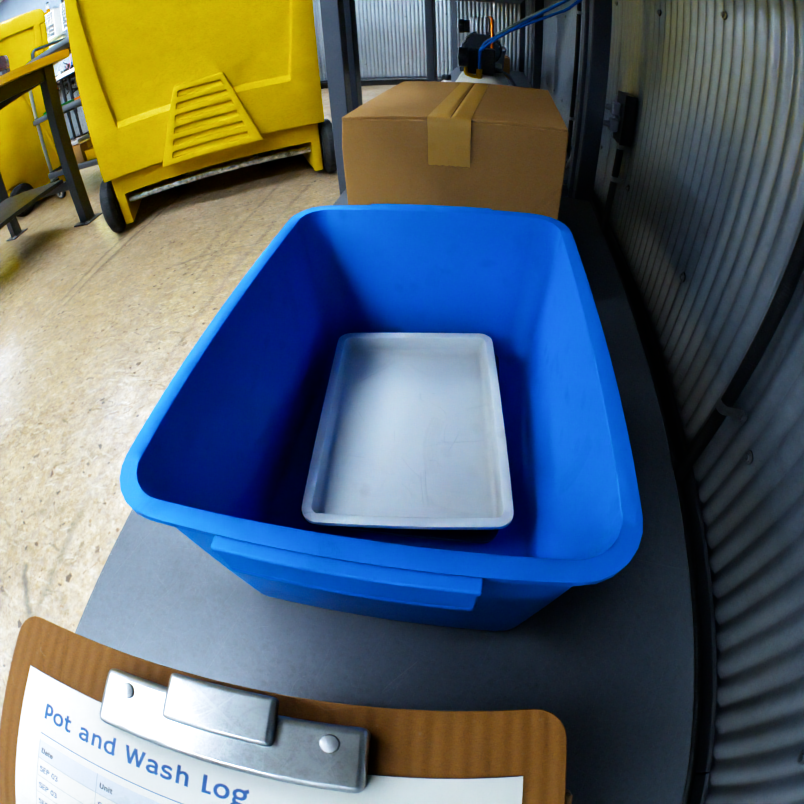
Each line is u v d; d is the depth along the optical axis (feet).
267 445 1.211
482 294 1.497
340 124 2.725
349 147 1.569
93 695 0.387
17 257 4.442
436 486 1.183
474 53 3.021
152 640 0.966
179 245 3.801
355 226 1.405
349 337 1.540
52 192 4.493
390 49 9.576
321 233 1.430
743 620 0.996
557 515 0.925
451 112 1.467
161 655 0.939
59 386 2.524
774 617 0.852
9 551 1.654
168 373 2.537
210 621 1.018
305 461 1.362
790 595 0.800
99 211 5.023
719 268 1.482
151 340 2.786
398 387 1.445
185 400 0.845
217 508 0.962
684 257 1.856
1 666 1.204
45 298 3.441
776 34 0.692
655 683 0.827
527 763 0.349
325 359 1.643
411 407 1.383
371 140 1.529
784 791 0.375
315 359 1.545
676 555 1.065
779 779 0.443
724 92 1.221
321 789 0.337
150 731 0.347
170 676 0.391
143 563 1.128
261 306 1.144
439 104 1.594
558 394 1.079
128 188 3.954
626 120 2.422
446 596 0.569
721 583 1.204
